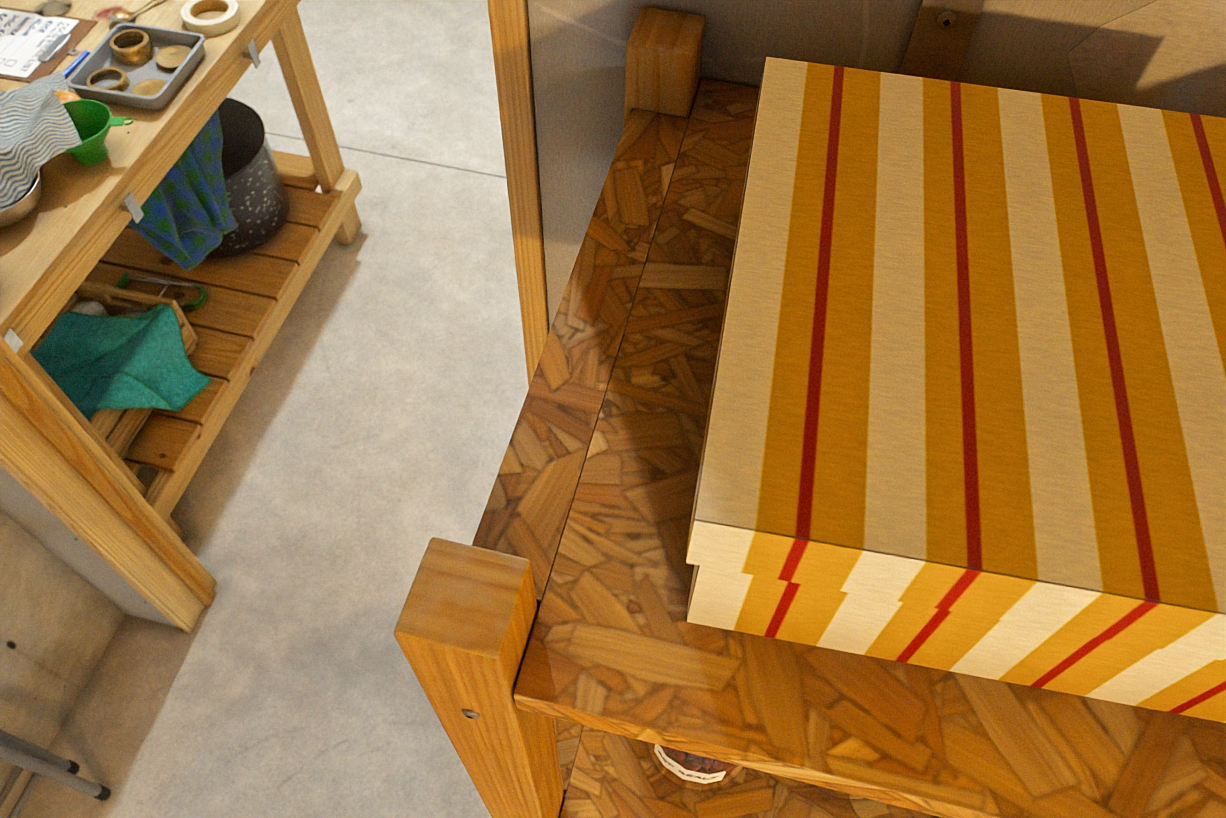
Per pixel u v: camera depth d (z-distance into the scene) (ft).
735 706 1.068
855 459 0.906
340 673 6.390
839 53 1.653
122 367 6.262
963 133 1.195
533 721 1.326
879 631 1.039
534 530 1.191
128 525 5.543
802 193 1.123
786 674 1.091
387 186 9.198
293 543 6.944
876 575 0.888
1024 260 1.067
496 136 9.674
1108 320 1.018
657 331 1.386
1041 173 1.155
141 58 5.665
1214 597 0.831
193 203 6.089
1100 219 1.110
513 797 1.626
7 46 5.757
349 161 9.395
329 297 8.346
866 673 1.094
